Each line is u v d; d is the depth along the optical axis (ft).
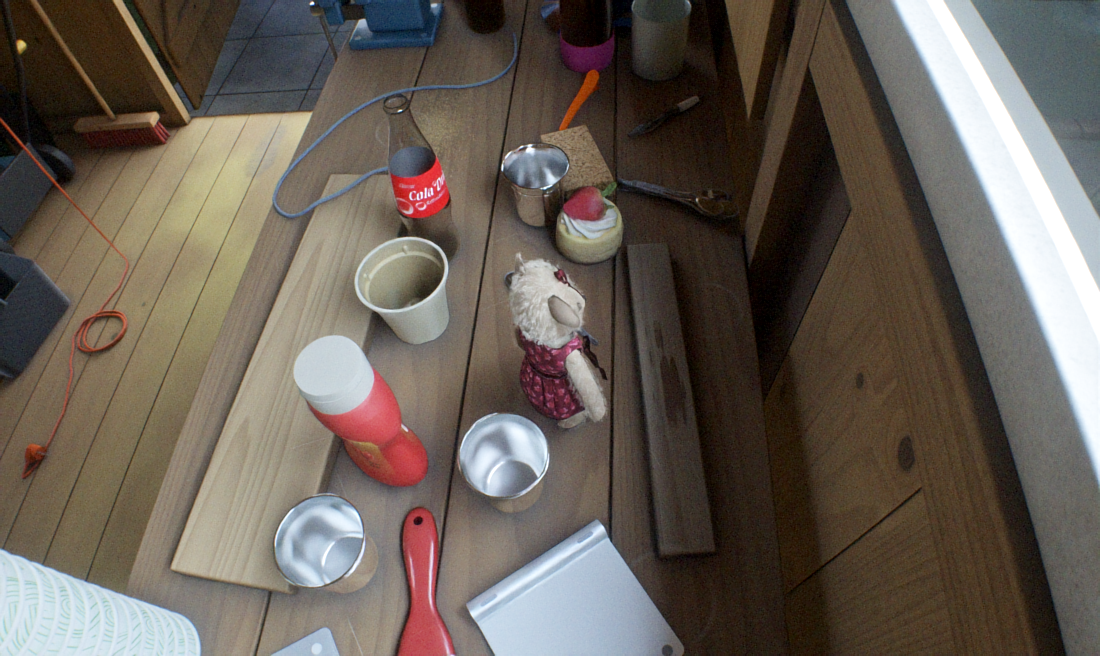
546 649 1.645
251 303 2.383
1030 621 0.691
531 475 1.921
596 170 2.520
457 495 1.915
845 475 1.657
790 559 2.128
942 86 1.016
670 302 2.187
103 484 5.088
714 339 2.162
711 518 1.772
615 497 1.881
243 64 8.476
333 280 2.324
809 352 2.017
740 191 3.136
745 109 3.032
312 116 3.003
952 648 1.074
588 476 1.923
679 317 2.152
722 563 1.752
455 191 2.641
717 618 1.672
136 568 1.834
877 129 1.182
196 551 1.785
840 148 1.384
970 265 0.920
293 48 8.592
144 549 1.867
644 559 1.774
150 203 7.008
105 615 1.349
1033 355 0.764
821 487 1.846
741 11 2.181
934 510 0.937
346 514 1.725
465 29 3.332
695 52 3.085
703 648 1.632
